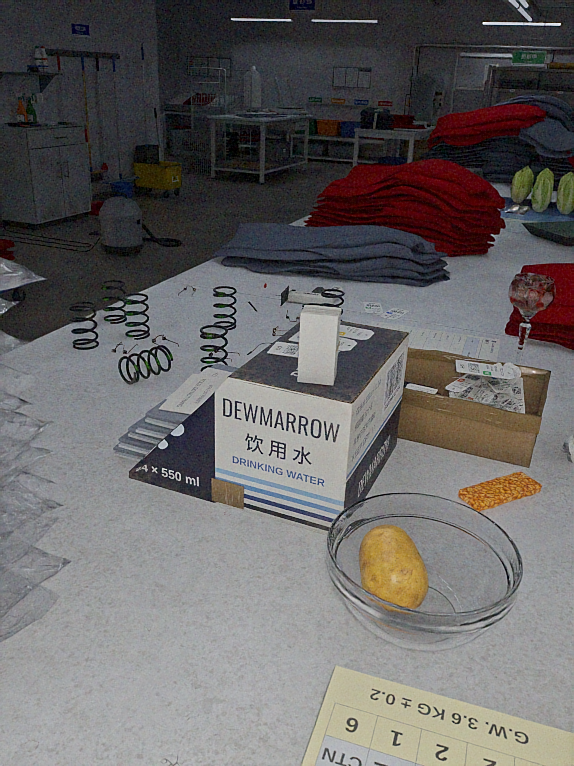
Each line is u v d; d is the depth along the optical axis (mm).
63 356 1359
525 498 958
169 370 1316
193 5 12676
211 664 669
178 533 856
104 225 5525
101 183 7793
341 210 2478
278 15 12167
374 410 887
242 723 610
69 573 781
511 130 3758
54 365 1317
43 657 669
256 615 732
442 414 1058
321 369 815
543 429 1152
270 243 2034
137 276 5115
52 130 6299
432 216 2217
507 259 2248
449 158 3974
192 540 844
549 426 1162
